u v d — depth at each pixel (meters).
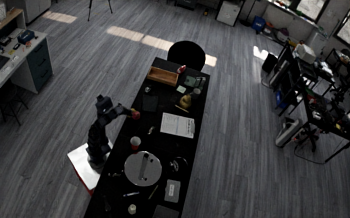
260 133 3.145
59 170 2.153
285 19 5.062
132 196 1.507
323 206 2.532
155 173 1.632
